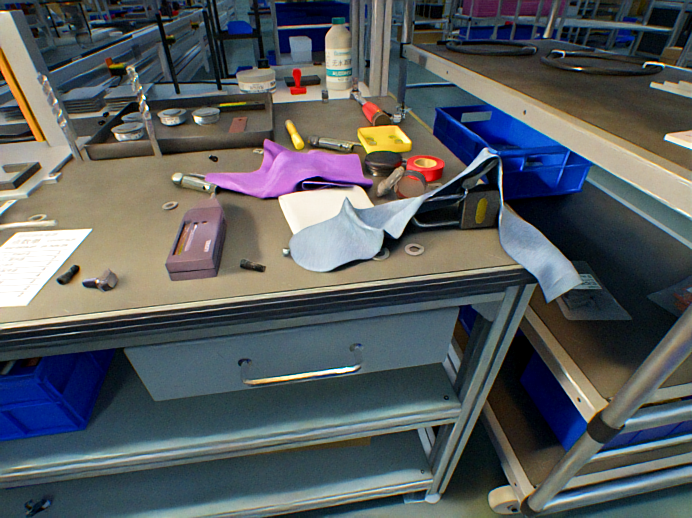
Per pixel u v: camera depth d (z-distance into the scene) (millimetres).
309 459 818
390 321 438
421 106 3494
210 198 482
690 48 2310
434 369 648
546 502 668
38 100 641
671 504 838
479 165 380
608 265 766
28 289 373
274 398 611
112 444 554
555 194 995
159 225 467
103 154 641
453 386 619
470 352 540
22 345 384
